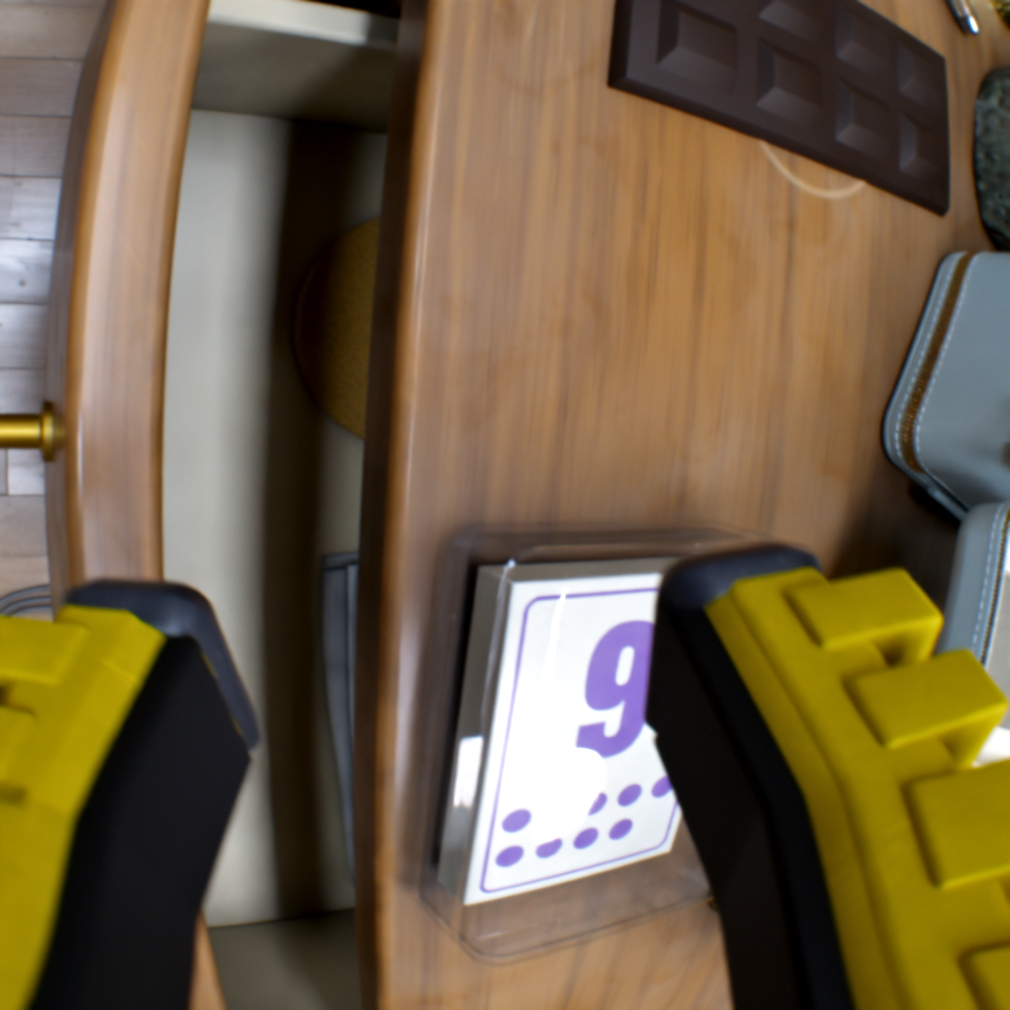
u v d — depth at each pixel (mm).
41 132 783
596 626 165
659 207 180
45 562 846
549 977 201
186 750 58
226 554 266
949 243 241
